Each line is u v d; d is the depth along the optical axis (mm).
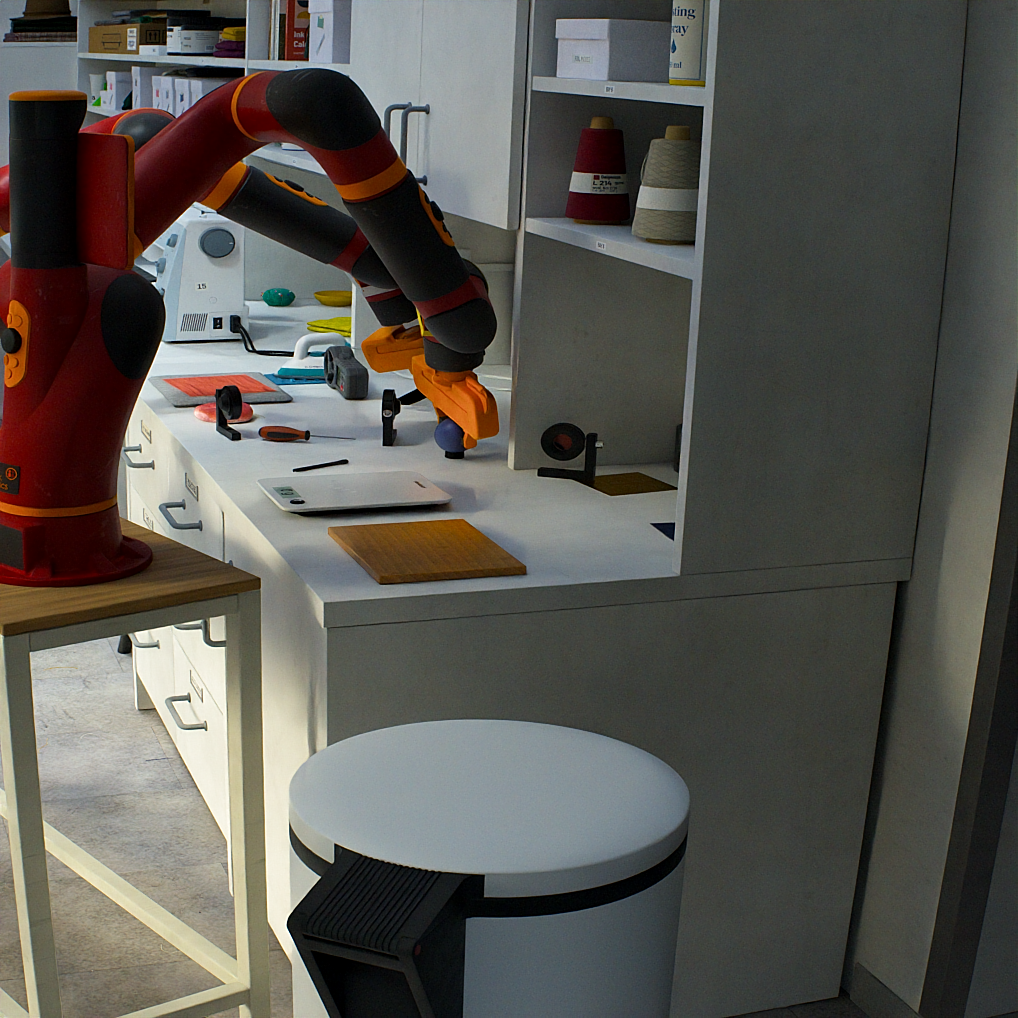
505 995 1475
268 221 2551
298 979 1594
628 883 1486
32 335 1904
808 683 2215
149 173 2154
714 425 2048
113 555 2010
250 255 4103
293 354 3423
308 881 1528
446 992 1437
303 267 4157
